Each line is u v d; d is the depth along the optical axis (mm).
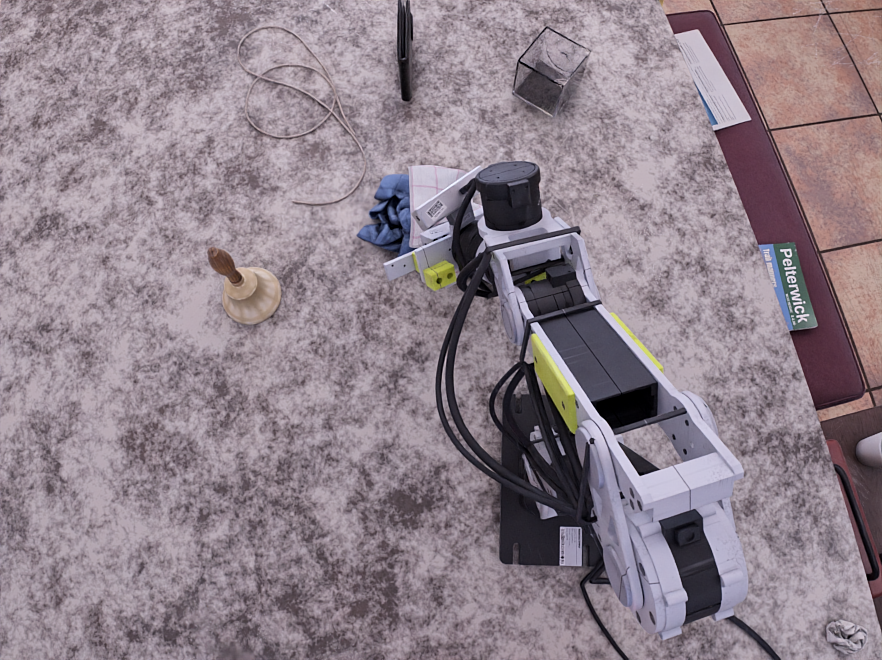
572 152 885
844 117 1947
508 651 710
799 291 1307
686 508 343
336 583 731
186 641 711
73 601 722
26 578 728
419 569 735
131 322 818
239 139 893
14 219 861
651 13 955
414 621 719
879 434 1044
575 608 723
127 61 933
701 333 813
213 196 868
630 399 456
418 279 834
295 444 775
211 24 951
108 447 773
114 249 847
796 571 731
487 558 739
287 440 777
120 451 772
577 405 421
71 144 894
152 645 709
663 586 356
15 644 706
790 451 771
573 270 528
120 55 937
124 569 733
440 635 715
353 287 831
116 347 809
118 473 765
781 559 735
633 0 962
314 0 962
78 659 703
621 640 712
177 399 790
